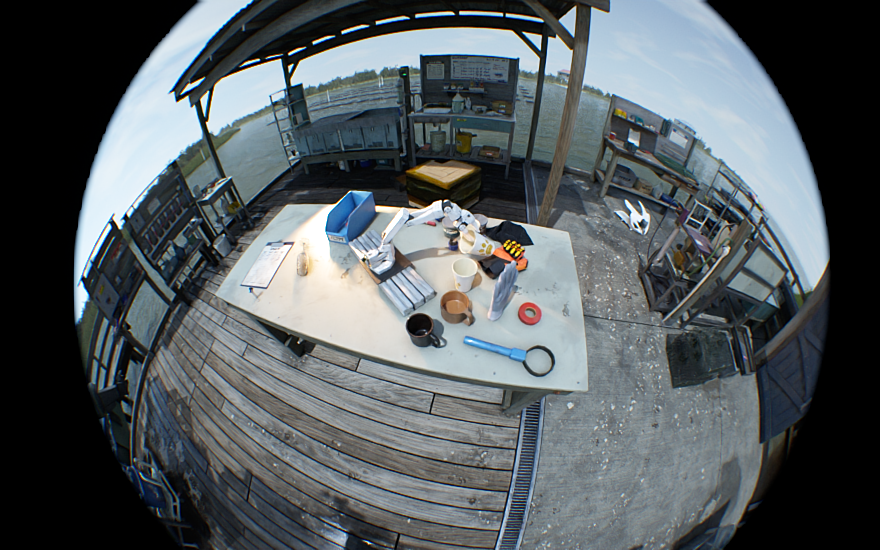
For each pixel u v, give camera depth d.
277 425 1.195
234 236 2.565
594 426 1.243
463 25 1.950
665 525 0.513
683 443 0.966
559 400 1.389
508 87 2.555
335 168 3.624
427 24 1.978
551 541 0.750
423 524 0.892
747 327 1.492
